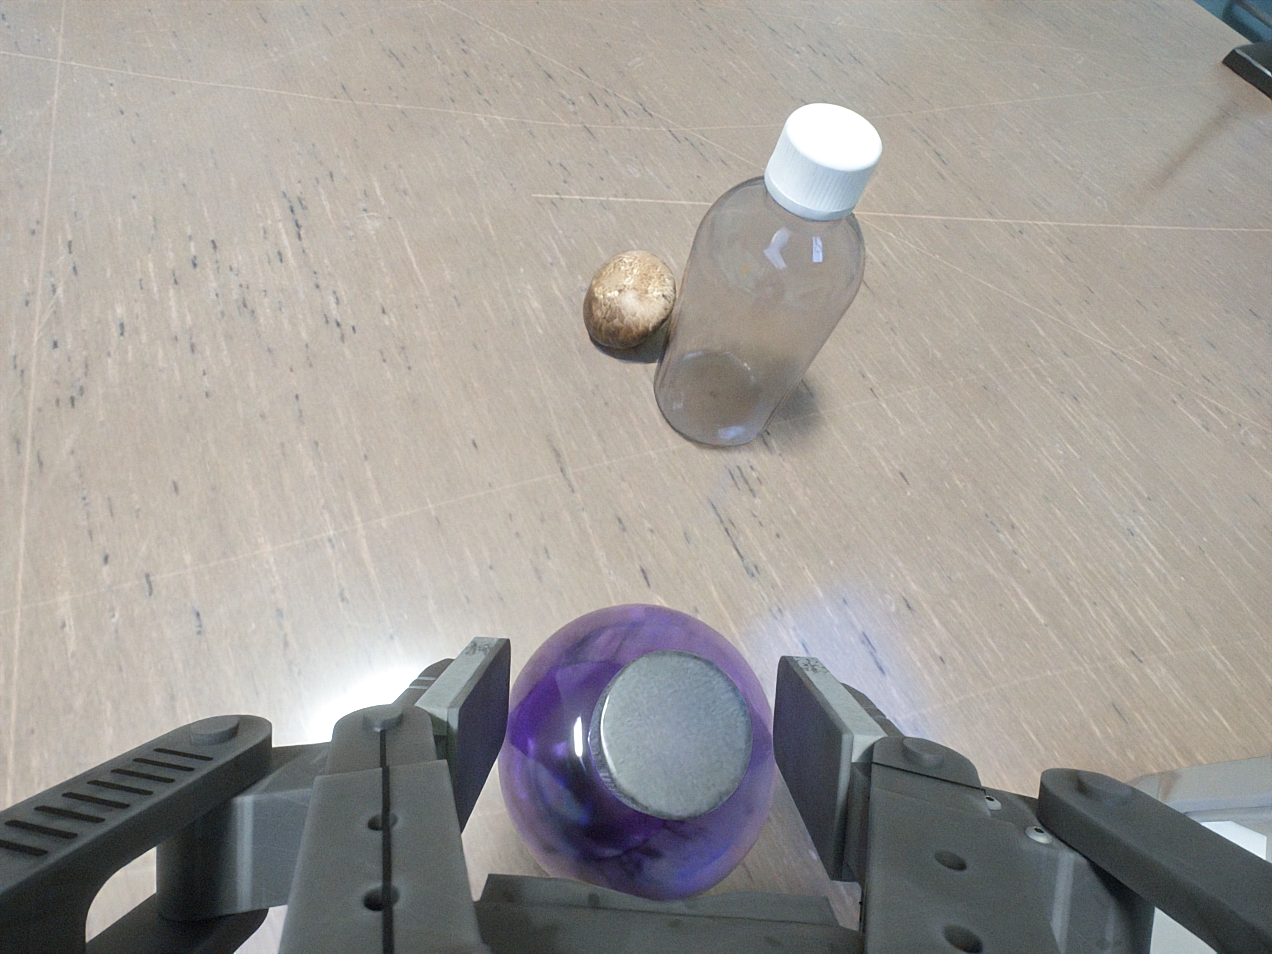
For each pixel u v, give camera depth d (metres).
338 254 0.299
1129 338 0.350
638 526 0.256
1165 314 0.364
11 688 0.200
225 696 0.207
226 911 0.069
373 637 0.222
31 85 0.322
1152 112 0.469
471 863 0.195
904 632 0.251
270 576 0.227
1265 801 0.140
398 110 0.352
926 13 0.491
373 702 0.212
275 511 0.238
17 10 0.347
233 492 0.239
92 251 0.280
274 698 0.209
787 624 0.245
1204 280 0.384
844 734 0.084
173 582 0.221
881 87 0.433
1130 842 0.061
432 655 0.222
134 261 0.281
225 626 0.217
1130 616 0.268
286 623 0.220
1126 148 0.441
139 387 0.253
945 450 0.296
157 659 0.209
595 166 0.354
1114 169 0.426
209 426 0.250
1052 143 0.430
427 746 0.072
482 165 0.341
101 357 0.257
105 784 0.061
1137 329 0.354
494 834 0.200
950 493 0.285
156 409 0.250
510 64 0.386
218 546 0.229
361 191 0.320
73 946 0.052
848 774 0.085
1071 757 0.237
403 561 0.236
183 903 0.067
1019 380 0.323
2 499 0.226
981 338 0.333
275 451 0.249
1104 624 0.265
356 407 0.263
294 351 0.271
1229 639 0.270
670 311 0.276
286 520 0.237
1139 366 0.340
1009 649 0.254
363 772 0.057
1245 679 0.262
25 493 0.228
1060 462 0.302
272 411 0.257
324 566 0.231
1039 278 0.363
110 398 0.249
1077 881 0.066
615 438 0.273
